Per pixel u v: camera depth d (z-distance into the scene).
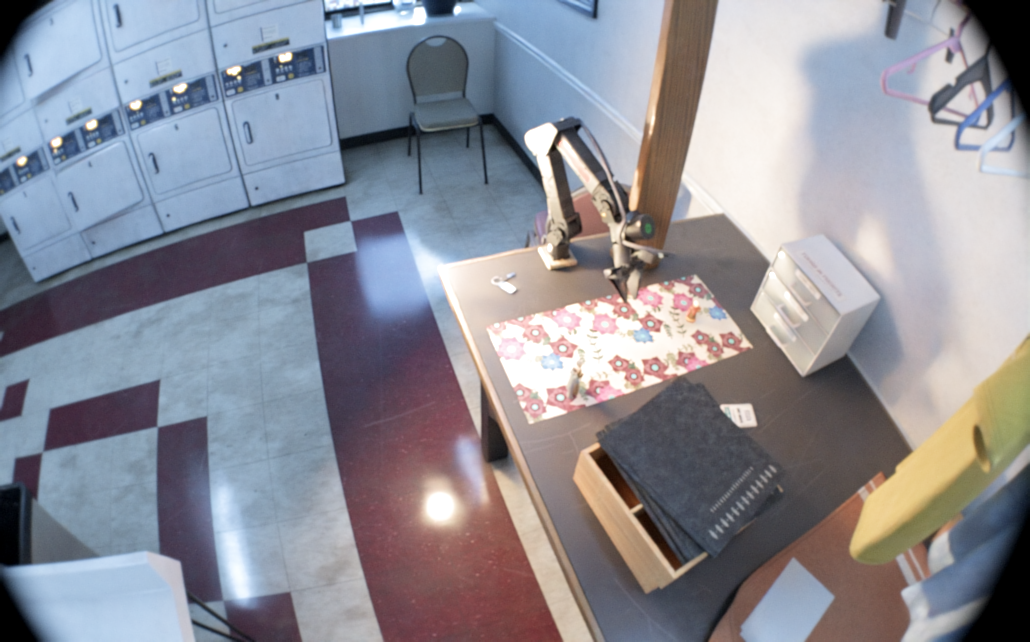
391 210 3.213
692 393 0.976
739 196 1.669
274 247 2.962
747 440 0.900
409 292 2.719
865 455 1.064
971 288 0.824
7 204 2.163
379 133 3.784
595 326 1.351
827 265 1.181
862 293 1.113
